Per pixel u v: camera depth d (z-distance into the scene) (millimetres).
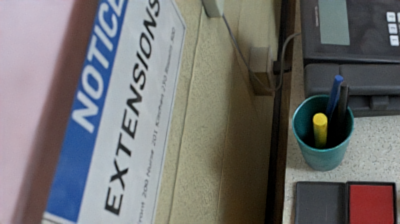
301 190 578
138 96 400
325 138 525
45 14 207
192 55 563
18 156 181
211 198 669
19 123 187
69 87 202
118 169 365
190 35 553
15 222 172
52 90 193
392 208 555
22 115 188
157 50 441
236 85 825
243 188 914
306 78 569
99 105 333
